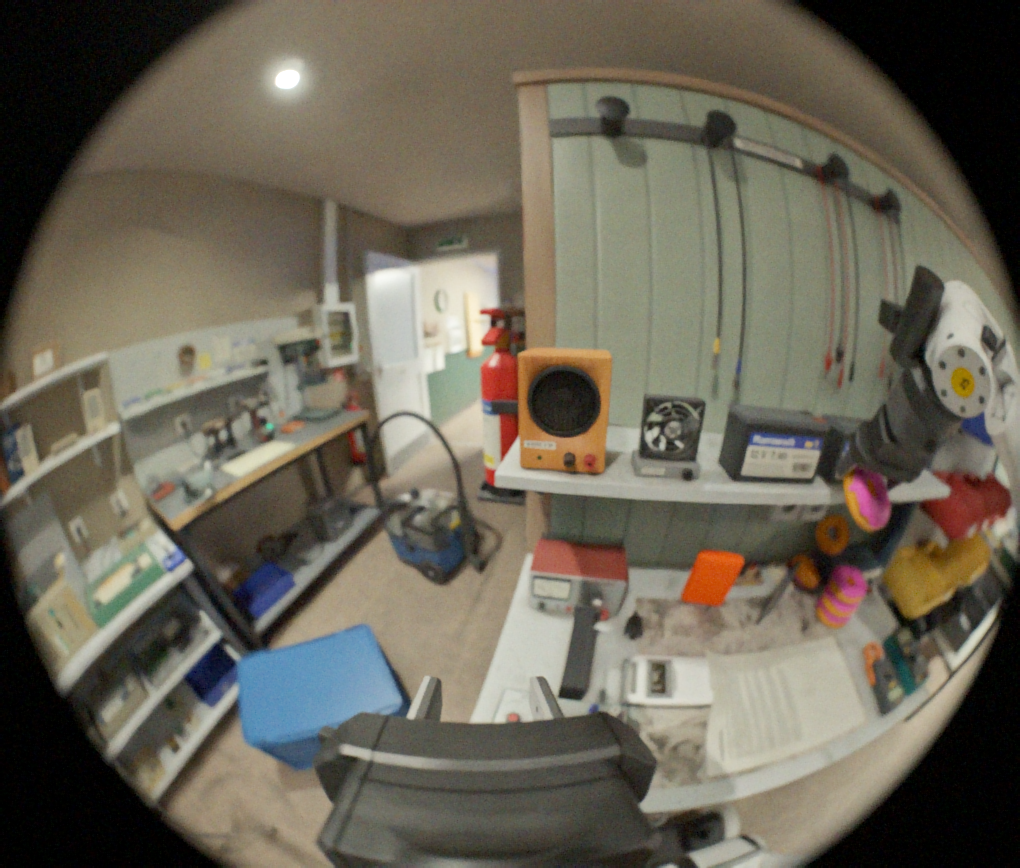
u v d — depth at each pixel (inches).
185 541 26.82
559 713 3.83
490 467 26.83
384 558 69.44
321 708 24.02
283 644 41.59
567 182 17.12
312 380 63.48
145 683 11.25
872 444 7.41
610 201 16.99
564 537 27.30
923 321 3.20
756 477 13.31
